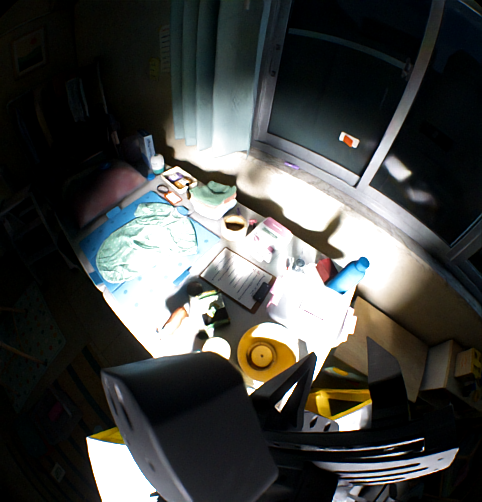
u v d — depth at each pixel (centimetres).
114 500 15.2
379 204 72.7
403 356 80.9
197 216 83.3
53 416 62.8
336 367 93.6
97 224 75.1
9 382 60.7
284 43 50.4
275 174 89.3
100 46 75.5
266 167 86.4
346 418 37.7
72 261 107.5
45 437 43.6
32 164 134.2
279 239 71.7
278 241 71.5
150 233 74.2
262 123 84.6
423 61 25.4
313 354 16.5
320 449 6.7
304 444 7.0
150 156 94.9
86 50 83.2
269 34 47.1
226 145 76.4
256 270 71.0
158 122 109.7
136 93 99.7
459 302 59.6
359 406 42.0
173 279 64.8
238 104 64.7
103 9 42.7
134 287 61.1
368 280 94.3
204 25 36.8
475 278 55.2
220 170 109.3
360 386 93.3
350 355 81.6
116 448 26.7
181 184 90.1
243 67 52.4
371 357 10.2
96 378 93.5
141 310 57.1
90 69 101.8
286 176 83.3
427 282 69.3
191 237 75.4
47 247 111.9
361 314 94.7
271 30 45.4
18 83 55.2
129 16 49.1
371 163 64.6
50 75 85.3
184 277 64.5
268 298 65.8
